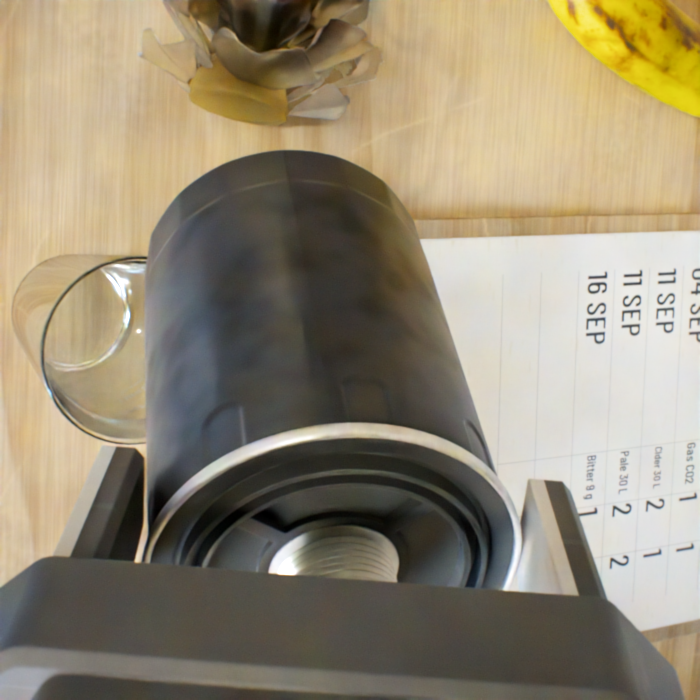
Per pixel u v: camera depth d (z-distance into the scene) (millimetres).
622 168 608
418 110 556
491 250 578
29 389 503
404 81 551
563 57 584
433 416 251
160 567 198
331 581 199
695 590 665
